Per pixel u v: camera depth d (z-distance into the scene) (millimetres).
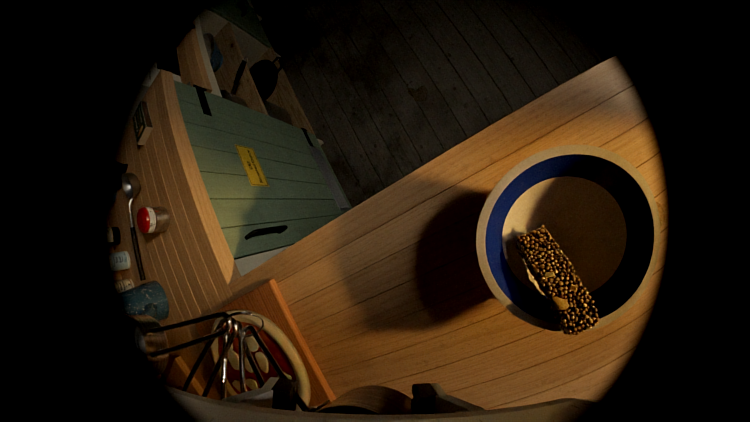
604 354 279
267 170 805
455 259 336
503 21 1055
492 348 327
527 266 261
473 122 1141
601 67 258
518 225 279
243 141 762
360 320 388
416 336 360
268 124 940
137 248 576
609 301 227
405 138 1248
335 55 1338
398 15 1210
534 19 1008
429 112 1201
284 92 1324
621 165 209
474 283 329
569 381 295
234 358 458
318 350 418
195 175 526
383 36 1244
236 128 759
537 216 282
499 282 257
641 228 214
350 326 394
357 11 1278
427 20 1166
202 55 749
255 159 775
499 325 322
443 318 346
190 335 544
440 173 333
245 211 641
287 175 894
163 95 526
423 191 342
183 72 726
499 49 1075
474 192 321
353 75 1312
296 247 416
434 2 1146
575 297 224
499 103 1098
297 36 1410
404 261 358
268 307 429
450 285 340
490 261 259
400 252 359
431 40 1169
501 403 326
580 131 276
